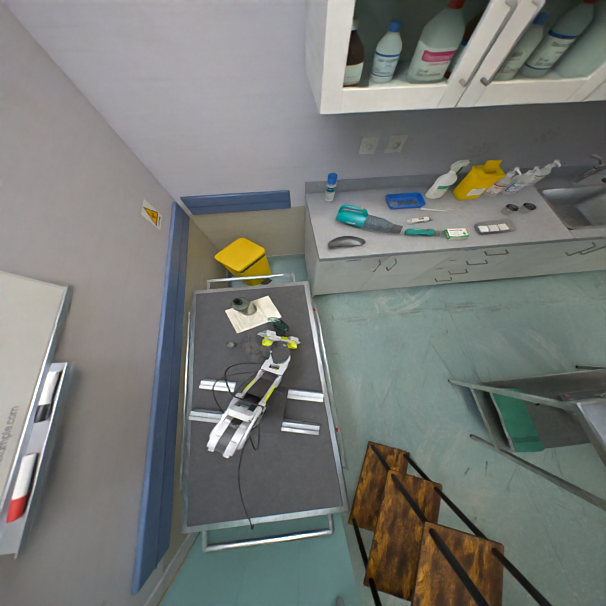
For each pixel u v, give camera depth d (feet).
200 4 1.744
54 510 1.474
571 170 3.998
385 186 3.936
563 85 1.861
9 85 1.601
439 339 5.798
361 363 5.540
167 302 3.014
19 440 1.329
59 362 1.642
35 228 1.623
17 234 1.509
